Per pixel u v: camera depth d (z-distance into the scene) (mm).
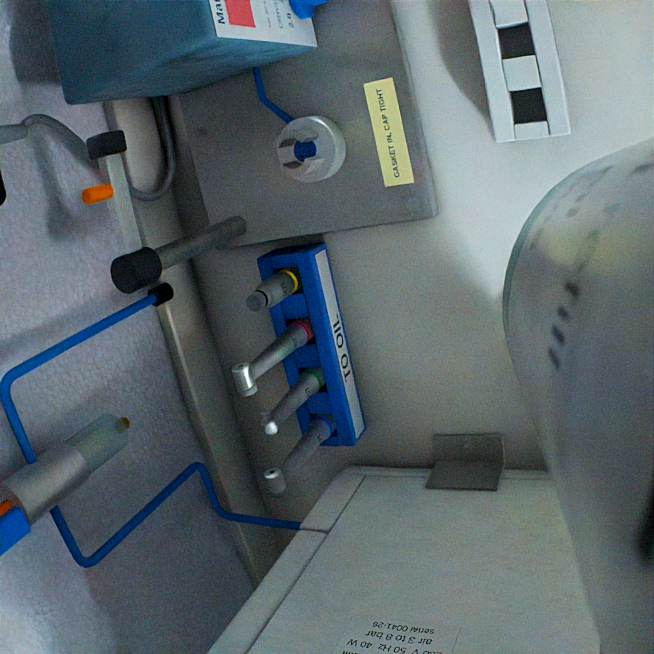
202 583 522
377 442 510
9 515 300
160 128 486
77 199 423
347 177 420
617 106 334
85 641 387
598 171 76
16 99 366
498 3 316
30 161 381
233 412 564
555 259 68
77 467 362
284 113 409
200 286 530
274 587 382
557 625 289
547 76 321
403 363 471
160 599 468
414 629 317
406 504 444
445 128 389
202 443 532
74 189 420
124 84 330
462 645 296
